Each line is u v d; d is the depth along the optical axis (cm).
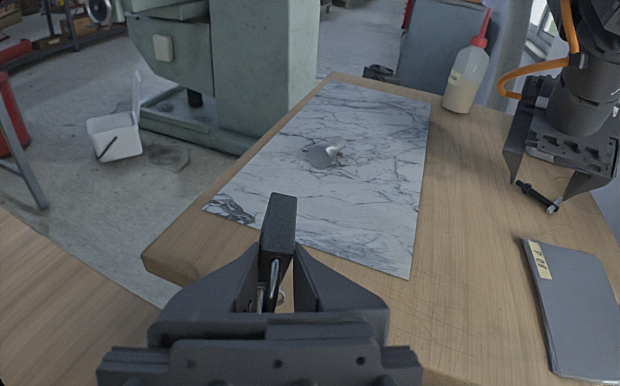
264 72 154.3
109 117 167.5
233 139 176.2
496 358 21.8
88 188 146.3
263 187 34.5
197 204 31.5
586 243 32.9
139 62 292.2
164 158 172.1
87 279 19.1
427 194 36.9
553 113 28.1
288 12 134.0
